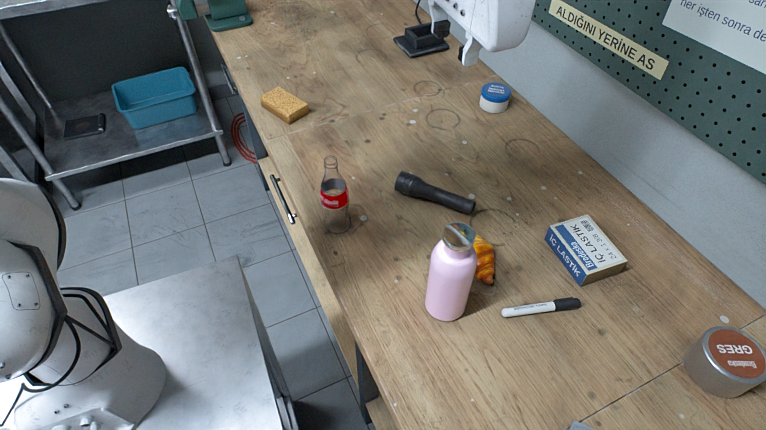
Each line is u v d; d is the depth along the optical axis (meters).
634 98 0.906
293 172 1.011
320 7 1.522
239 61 1.302
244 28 1.426
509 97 1.139
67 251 1.950
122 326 0.841
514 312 0.776
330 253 0.869
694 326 0.777
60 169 1.954
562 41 0.994
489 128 1.117
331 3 1.541
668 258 0.869
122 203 2.130
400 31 1.422
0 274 0.466
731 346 0.689
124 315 0.856
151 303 0.873
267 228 2.041
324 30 1.422
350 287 0.821
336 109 1.161
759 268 0.789
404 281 0.830
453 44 1.374
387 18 1.476
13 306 0.456
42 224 0.541
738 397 0.700
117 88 2.172
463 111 1.160
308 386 1.586
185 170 2.277
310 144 1.073
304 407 1.540
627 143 0.955
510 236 0.900
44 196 0.585
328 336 1.709
